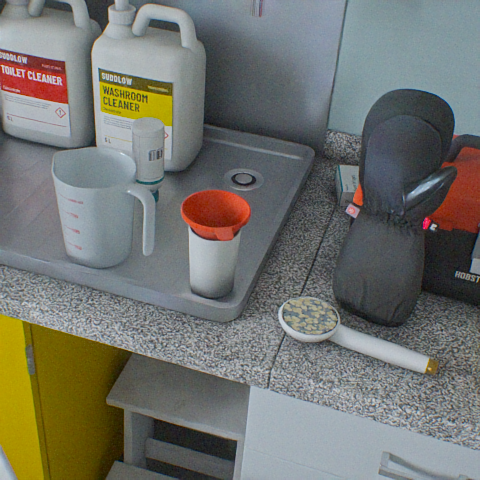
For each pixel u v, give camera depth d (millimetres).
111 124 1307
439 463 976
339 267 1028
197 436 1981
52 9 1342
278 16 1310
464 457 956
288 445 1051
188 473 1883
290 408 1008
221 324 1019
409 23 1250
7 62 1304
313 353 985
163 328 1005
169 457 1692
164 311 1034
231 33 1355
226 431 1423
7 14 1293
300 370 957
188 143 1311
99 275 1041
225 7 1332
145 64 1222
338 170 1333
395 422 932
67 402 1379
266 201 1277
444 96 1300
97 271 1047
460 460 961
